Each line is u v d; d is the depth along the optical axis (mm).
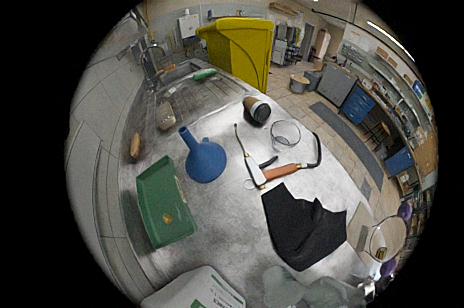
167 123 328
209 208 225
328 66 1472
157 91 504
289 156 295
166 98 453
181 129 170
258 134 326
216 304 58
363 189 1072
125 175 188
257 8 1217
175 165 270
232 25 529
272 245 190
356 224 190
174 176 229
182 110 392
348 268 123
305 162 271
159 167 256
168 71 727
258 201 238
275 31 2150
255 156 291
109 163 137
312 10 1215
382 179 1120
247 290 128
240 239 196
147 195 216
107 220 63
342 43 1012
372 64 766
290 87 2041
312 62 4095
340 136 1514
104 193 87
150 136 327
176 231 186
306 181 262
